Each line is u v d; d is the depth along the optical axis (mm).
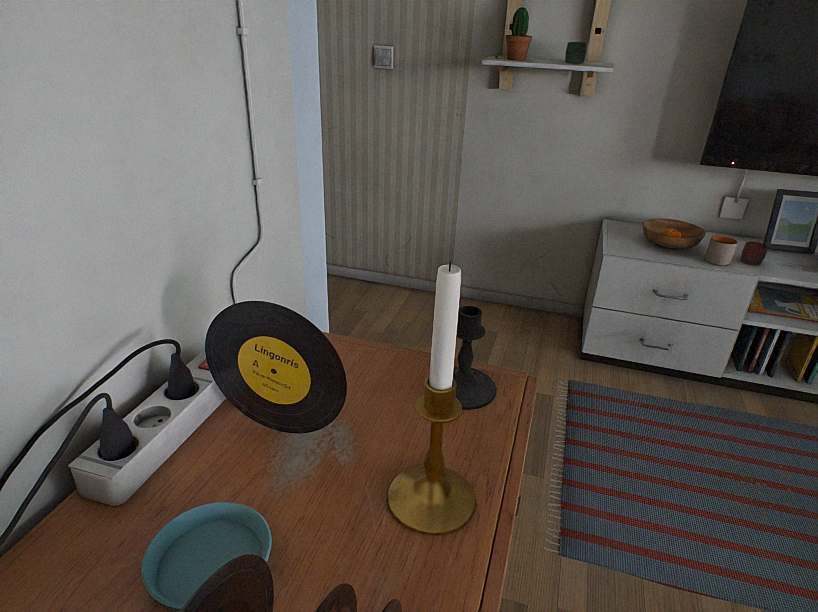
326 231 2679
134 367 657
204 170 718
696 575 1356
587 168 2198
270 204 892
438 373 497
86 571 500
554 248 2384
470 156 2312
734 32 1869
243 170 803
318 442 654
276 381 631
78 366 577
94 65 534
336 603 329
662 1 1888
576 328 2389
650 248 1986
